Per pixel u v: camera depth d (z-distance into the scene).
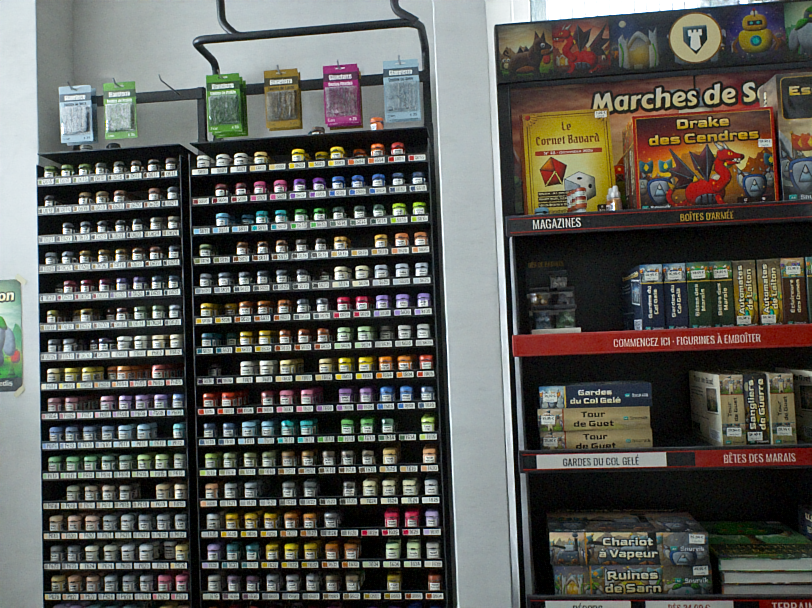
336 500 1.799
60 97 2.003
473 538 1.626
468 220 1.658
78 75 2.182
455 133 1.669
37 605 1.937
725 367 1.786
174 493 1.903
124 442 1.863
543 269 1.789
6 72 2.012
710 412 1.575
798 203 1.590
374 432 1.822
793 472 1.759
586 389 1.535
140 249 1.892
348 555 1.799
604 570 1.451
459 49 1.677
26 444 1.960
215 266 1.991
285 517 1.823
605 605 1.425
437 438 1.779
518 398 1.688
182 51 2.150
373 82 2.010
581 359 1.823
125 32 2.171
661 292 1.569
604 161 1.796
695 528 1.464
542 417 1.541
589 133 1.816
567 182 1.795
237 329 2.024
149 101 2.078
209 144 1.894
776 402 1.490
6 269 1.987
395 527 1.781
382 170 1.930
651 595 1.419
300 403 1.915
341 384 1.986
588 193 1.782
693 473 1.783
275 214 1.863
